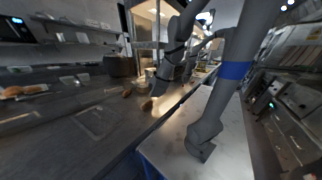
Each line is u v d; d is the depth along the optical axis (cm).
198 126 24.2
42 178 24.7
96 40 216.0
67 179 24.6
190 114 49.4
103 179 28.6
